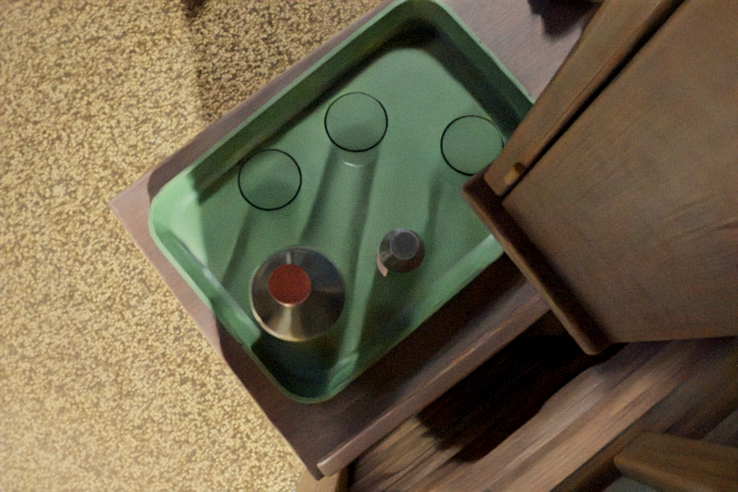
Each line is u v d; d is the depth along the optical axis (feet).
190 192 3.228
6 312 5.997
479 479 2.756
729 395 1.881
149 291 6.020
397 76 3.292
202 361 5.969
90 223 6.070
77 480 5.872
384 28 3.281
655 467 1.293
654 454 1.355
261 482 5.881
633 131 1.009
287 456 5.902
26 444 5.897
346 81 3.289
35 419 5.917
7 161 6.117
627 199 1.166
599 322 1.714
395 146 3.262
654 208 1.105
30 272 6.030
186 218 3.228
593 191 1.260
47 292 6.015
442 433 4.209
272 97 3.285
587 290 1.637
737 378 1.905
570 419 2.748
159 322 5.997
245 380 3.169
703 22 0.734
